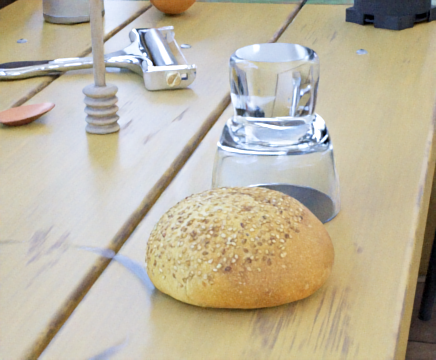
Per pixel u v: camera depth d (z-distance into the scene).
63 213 0.534
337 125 0.647
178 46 0.832
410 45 0.816
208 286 0.425
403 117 0.658
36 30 0.894
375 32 0.856
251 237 0.427
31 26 0.908
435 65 0.763
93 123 0.641
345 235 0.501
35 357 0.414
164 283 0.436
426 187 0.569
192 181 0.570
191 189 0.559
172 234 0.437
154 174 0.581
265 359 0.401
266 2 0.974
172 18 0.921
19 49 0.837
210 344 0.412
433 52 0.795
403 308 0.439
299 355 0.403
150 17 0.927
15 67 0.758
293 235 0.433
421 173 0.572
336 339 0.413
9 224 0.524
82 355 0.407
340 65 0.770
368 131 0.636
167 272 0.433
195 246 0.428
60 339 0.419
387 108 0.675
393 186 0.555
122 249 0.494
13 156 0.613
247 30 0.874
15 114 0.673
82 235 0.509
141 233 0.510
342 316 0.430
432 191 2.546
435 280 2.366
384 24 0.864
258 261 0.424
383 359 0.399
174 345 0.412
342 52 0.802
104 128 0.643
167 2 0.907
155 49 0.771
